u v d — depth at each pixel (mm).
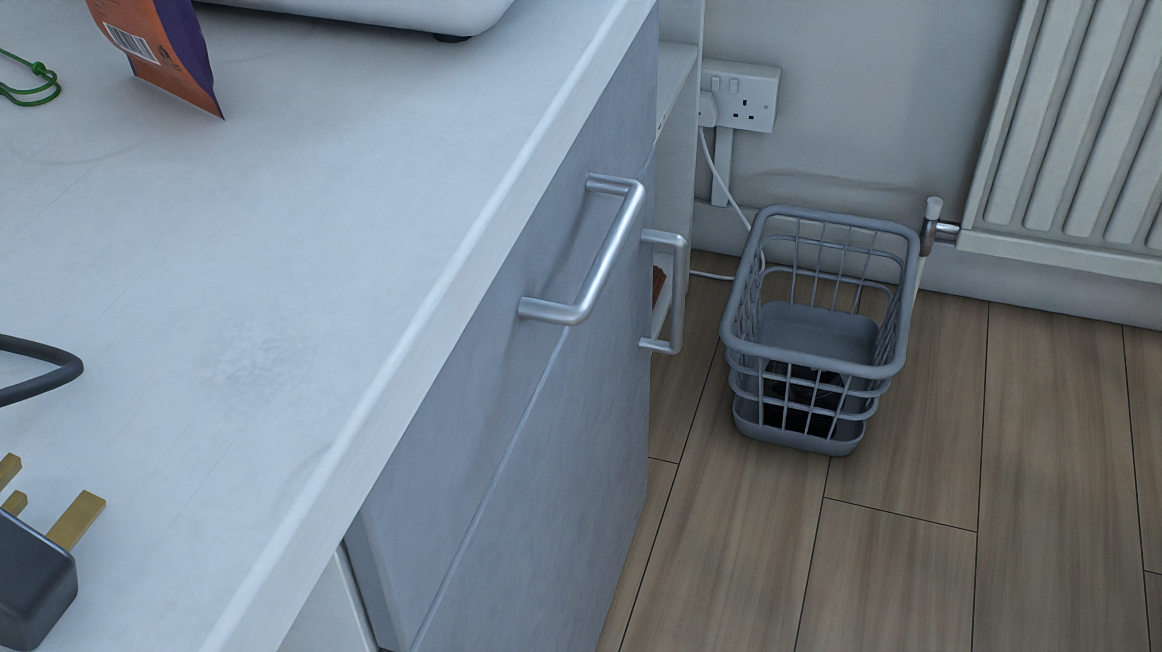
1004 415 1404
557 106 508
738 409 1409
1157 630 1163
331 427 355
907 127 1436
